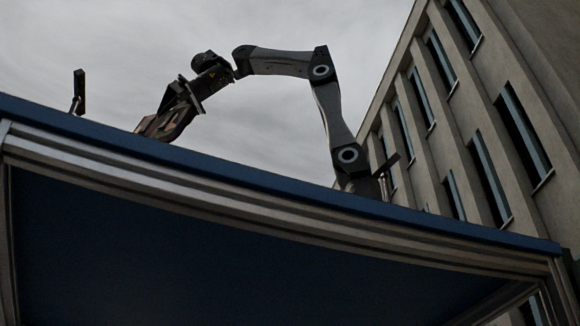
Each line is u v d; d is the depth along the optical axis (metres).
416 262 0.779
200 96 1.183
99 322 1.082
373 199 0.779
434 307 1.024
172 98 1.177
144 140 0.668
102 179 0.620
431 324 1.098
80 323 1.095
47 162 0.598
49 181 0.696
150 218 0.758
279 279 0.899
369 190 0.817
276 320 1.042
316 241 0.722
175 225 0.770
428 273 0.902
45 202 0.735
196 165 0.676
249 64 1.230
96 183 0.628
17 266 0.897
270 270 0.874
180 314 1.023
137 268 0.876
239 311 1.006
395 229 0.762
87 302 1.000
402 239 0.752
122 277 0.904
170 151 0.674
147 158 0.658
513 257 0.845
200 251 0.826
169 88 1.195
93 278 0.913
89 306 1.015
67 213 0.754
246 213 0.670
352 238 0.719
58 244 0.825
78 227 0.782
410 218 0.780
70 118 0.637
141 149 0.654
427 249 0.758
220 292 0.940
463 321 1.050
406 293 0.961
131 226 0.775
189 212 0.669
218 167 0.691
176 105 1.214
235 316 1.026
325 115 0.985
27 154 0.588
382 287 0.935
